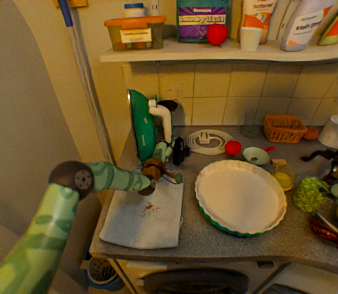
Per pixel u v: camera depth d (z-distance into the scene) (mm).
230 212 551
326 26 662
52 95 852
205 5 521
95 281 938
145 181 454
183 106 880
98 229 534
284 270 634
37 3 655
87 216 1203
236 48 533
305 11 454
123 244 486
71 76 819
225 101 855
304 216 530
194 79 801
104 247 492
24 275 211
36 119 746
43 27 695
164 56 508
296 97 820
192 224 537
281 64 741
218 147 798
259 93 822
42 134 787
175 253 475
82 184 296
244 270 660
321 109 848
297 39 484
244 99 844
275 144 804
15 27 649
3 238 586
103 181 340
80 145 1071
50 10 662
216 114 898
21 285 208
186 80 803
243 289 679
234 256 459
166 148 584
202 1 516
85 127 990
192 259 474
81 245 1100
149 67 777
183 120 928
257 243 480
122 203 586
